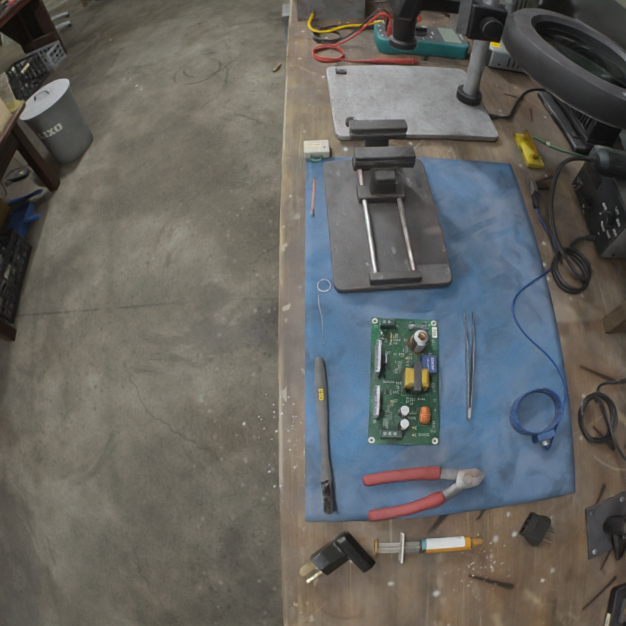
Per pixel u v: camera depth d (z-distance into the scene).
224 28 2.184
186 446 1.253
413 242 0.485
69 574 1.080
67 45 2.457
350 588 0.362
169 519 1.166
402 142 0.567
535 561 0.353
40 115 1.415
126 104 1.927
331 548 0.361
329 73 0.623
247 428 1.268
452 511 0.384
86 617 1.016
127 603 1.049
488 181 0.533
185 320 1.412
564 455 0.394
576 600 0.325
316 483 0.405
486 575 0.355
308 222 0.518
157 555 1.120
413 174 0.524
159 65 2.061
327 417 0.425
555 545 0.357
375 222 0.498
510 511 0.379
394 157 0.434
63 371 1.366
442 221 0.510
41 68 2.139
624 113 0.245
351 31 0.704
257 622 1.031
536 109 0.600
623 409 0.406
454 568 0.362
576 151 0.549
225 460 1.233
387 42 0.635
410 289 0.477
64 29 2.666
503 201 0.519
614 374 0.423
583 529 0.359
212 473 1.219
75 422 1.293
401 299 0.473
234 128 1.755
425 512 0.386
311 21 0.730
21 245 1.572
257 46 2.044
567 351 0.440
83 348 1.396
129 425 1.284
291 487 0.406
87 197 1.674
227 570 1.101
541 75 0.274
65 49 2.330
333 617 0.350
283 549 0.382
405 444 0.411
